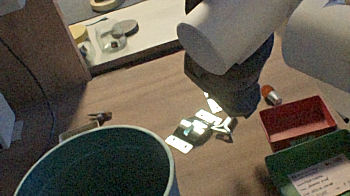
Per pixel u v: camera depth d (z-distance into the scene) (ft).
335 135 2.111
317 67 1.198
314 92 2.499
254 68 1.627
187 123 2.512
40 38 2.957
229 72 1.623
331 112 2.346
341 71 1.140
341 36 1.133
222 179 2.181
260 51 1.618
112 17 3.905
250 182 2.124
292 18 1.236
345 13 1.167
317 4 1.221
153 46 3.343
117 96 2.954
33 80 3.118
